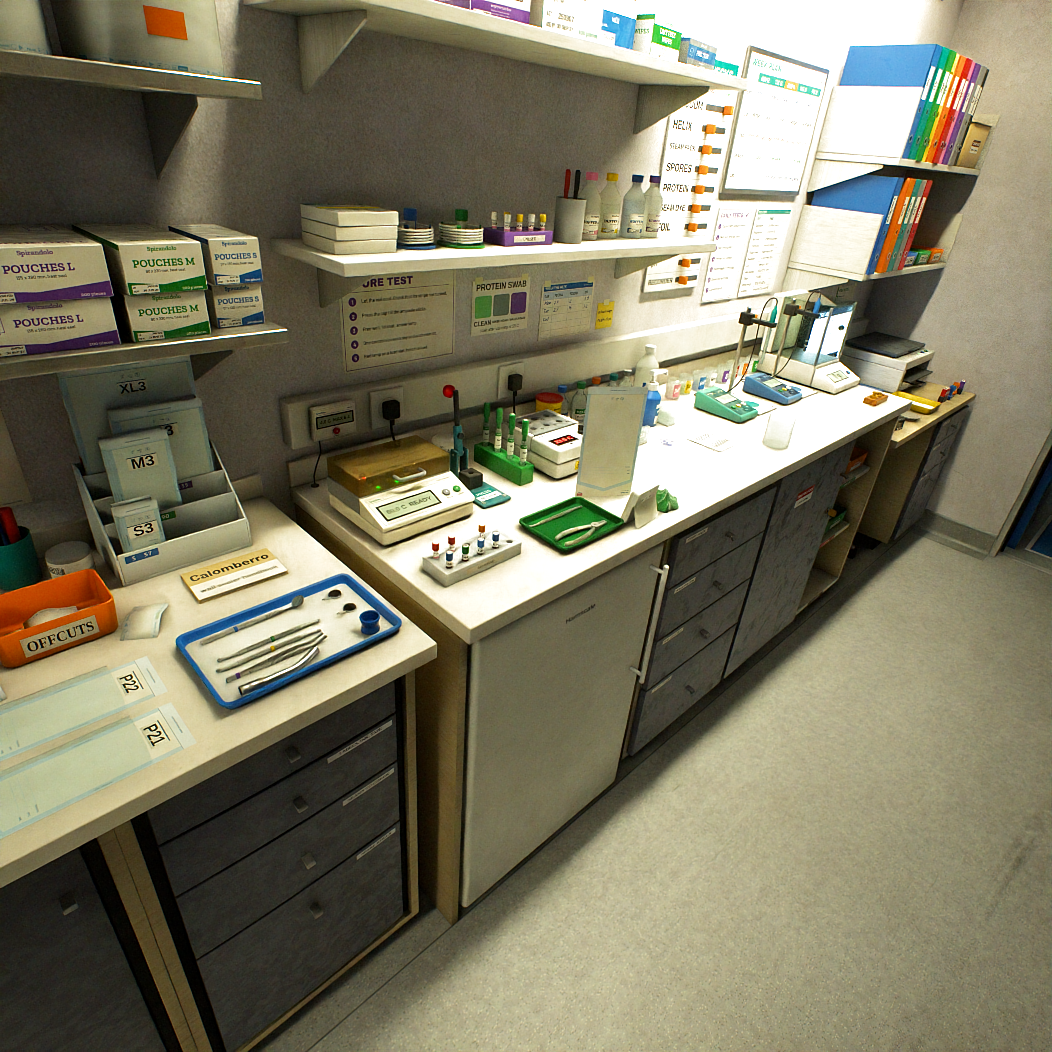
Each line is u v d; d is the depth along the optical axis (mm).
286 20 1081
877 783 1992
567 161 1612
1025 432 3022
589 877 1661
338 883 1213
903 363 2904
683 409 2081
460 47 1282
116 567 1074
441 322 1541
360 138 1242
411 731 1179
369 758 1129
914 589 2950
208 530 1151
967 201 2920
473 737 1245
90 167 983
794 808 1890
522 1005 1403
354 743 1084
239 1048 1218
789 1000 1454
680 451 1783
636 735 1812
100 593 1028
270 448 1372
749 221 2271
